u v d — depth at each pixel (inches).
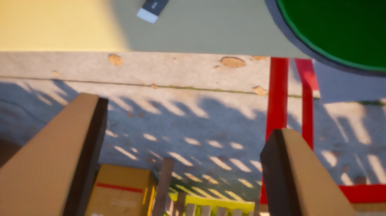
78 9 8.87
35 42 10.34
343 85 37.66
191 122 70.22
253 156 78.66
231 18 8.33
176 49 9.64
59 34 9.85
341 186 21.61
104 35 9.60
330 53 4.58
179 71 56.76
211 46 9.30
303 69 42.52
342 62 4.61
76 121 2.38
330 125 62.66
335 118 60.48
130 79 60.95
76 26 9.45
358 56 4.68
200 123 69.96
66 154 2.13
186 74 57.14
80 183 2.06
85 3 8.65
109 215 89.75
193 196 109.92
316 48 4.50
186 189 105.27
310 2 4.89
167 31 9.09
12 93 72.54
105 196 92.75
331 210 2.27
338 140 66.66
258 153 76.99
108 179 95.45
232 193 101.73
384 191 20.23
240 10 8.07
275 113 26.67
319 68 36.07
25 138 93.36
